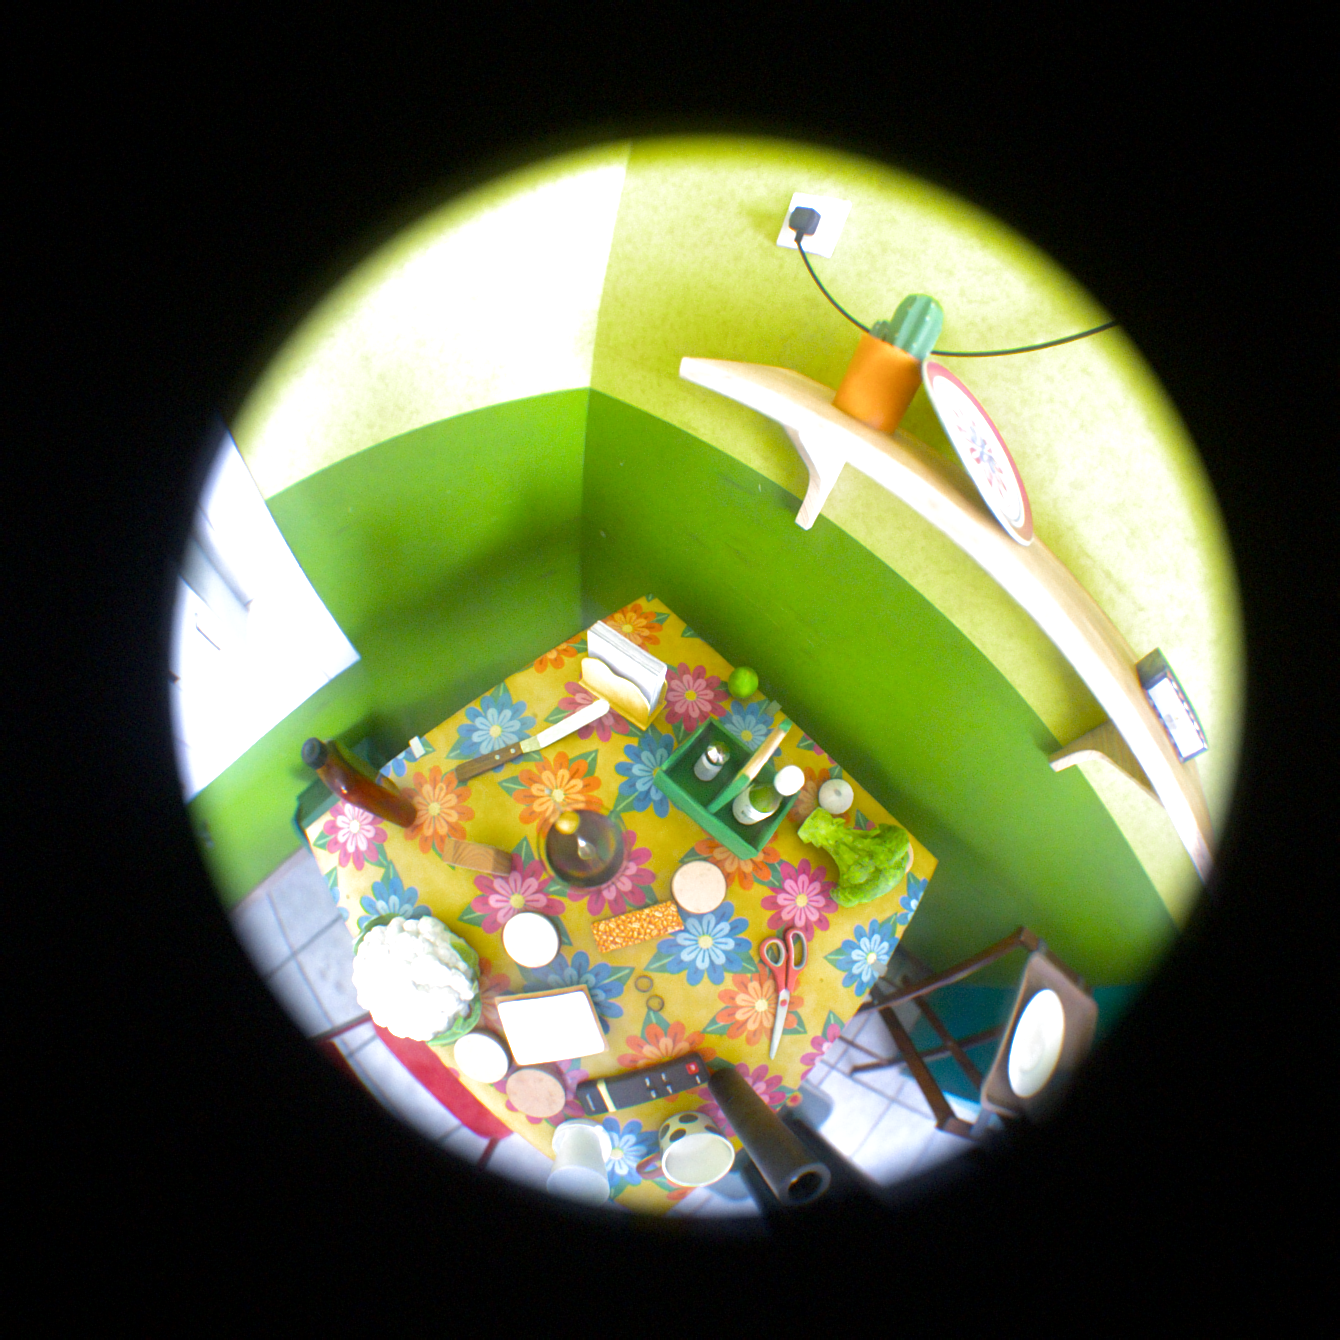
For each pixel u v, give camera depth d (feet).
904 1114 2.155
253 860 1.615
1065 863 1.455
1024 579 0.654
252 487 0.774
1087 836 1.288
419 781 1.422
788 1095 0.987
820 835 1.642
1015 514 0.843
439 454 1.682
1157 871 0.924
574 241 1.108
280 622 1.311
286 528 1.086
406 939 0.806
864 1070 2.449
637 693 1.708
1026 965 1.315
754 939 1.447
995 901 2.041
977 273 0.567
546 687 1.892
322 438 0.988
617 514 2.777
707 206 0.866
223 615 0.792
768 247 0.922
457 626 2.831
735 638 2.642
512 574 2.986
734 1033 1.163
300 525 1.159
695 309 1.340
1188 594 0.587
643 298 1.437
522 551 2.895
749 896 1.563
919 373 0.747
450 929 1.118
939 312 0.588
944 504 0.712
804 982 1.356
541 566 3.215
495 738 1.664
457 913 1.170
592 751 1.775
